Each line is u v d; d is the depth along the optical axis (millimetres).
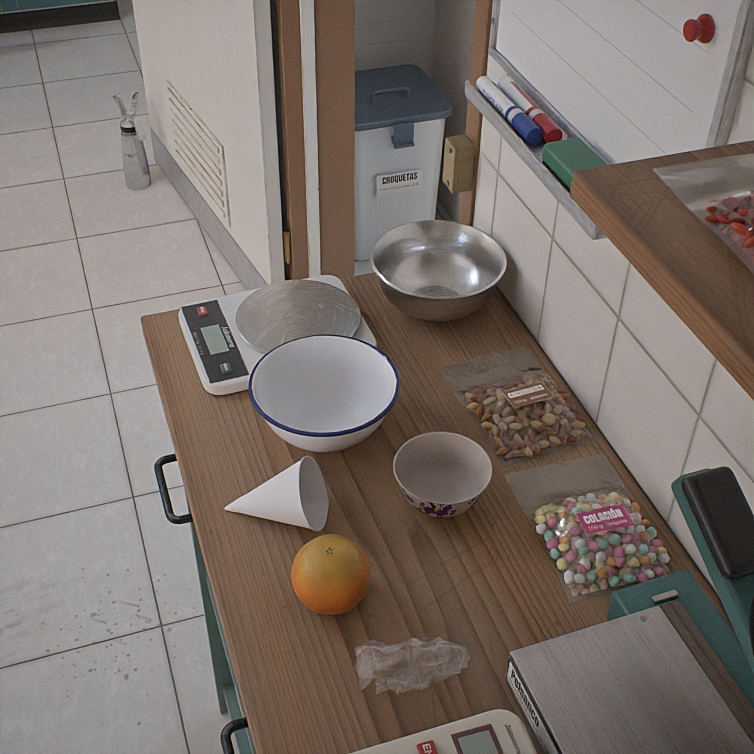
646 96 900
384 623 946
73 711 1867
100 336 2667
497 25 1155
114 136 3456
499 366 1218
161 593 2064
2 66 3844
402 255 1320
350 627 942
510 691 892
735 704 836
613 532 996
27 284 2831
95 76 3791
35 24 4083
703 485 798
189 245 2981
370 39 2880
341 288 1299
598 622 950
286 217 2556
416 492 1053
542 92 1086
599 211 636
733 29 771
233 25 2276
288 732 864
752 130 787
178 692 1898
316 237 2532
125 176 3190
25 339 2654
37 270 2880
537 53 1079
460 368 1214
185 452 1106
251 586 975
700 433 943
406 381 1196
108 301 2778
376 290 1327
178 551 2144
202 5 2426
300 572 922
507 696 891
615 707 834
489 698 890
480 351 1238
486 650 926
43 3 3965
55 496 2254
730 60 776
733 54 771
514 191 1224
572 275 1124
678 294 570
